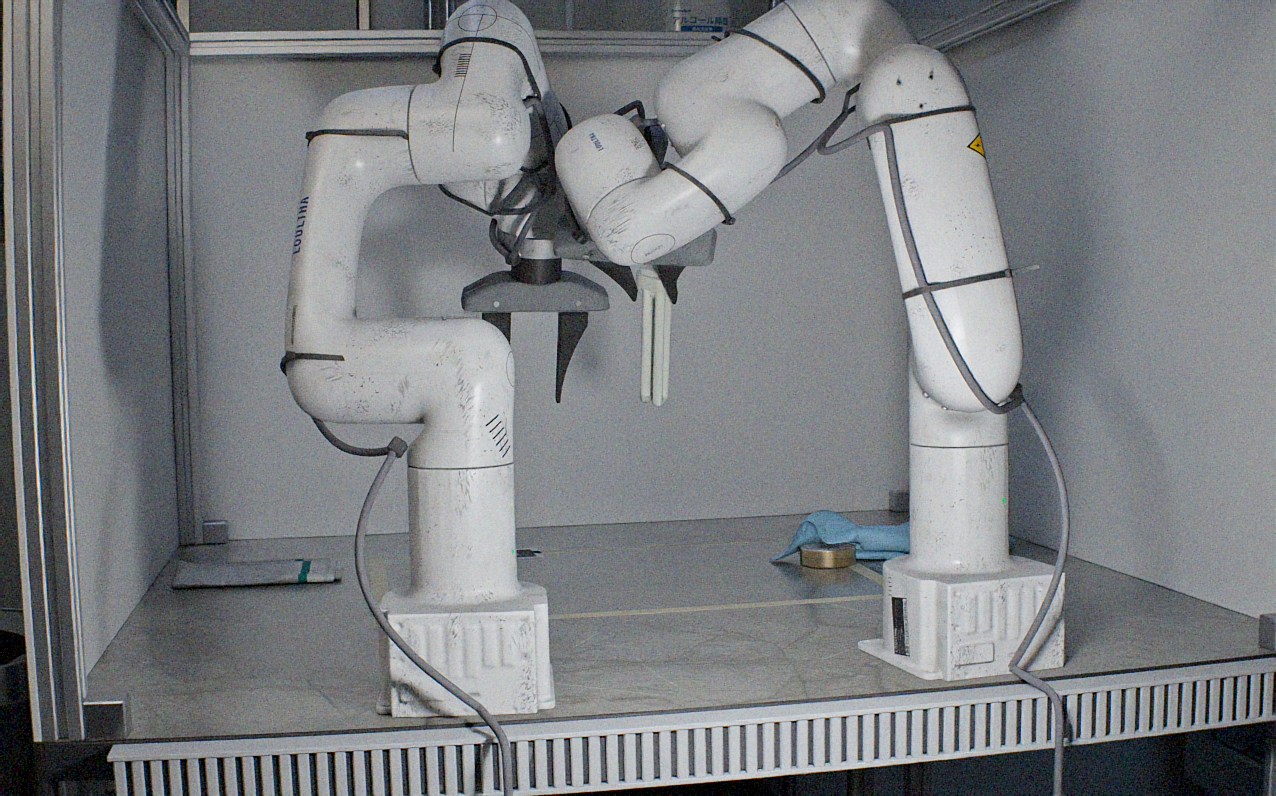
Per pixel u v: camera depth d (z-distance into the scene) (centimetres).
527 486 201.0
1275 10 125.2
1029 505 179.6
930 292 108.5
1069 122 165.4
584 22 249.0
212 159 190.7
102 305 135.8
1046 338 173.6
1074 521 168.0
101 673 121.3
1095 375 162.0
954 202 108.0
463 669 108.2
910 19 260.4
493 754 104.4
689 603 148.4
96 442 130.4
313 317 113.2
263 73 191.3
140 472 157.3
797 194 205.8
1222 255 136.1
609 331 201.9
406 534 197.2
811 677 117.7
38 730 100.8
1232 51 132.4
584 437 202.1
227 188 191.3
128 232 153.2
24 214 98.8
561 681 118.3
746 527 197.6
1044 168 172.2
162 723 106.3
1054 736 112.2
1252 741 265.9
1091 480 163.7
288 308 114.4
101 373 134.3
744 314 205.3
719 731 107.1
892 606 121.2
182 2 234.4
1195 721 114.9
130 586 146.6
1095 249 160.9
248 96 191.1
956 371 109.4
